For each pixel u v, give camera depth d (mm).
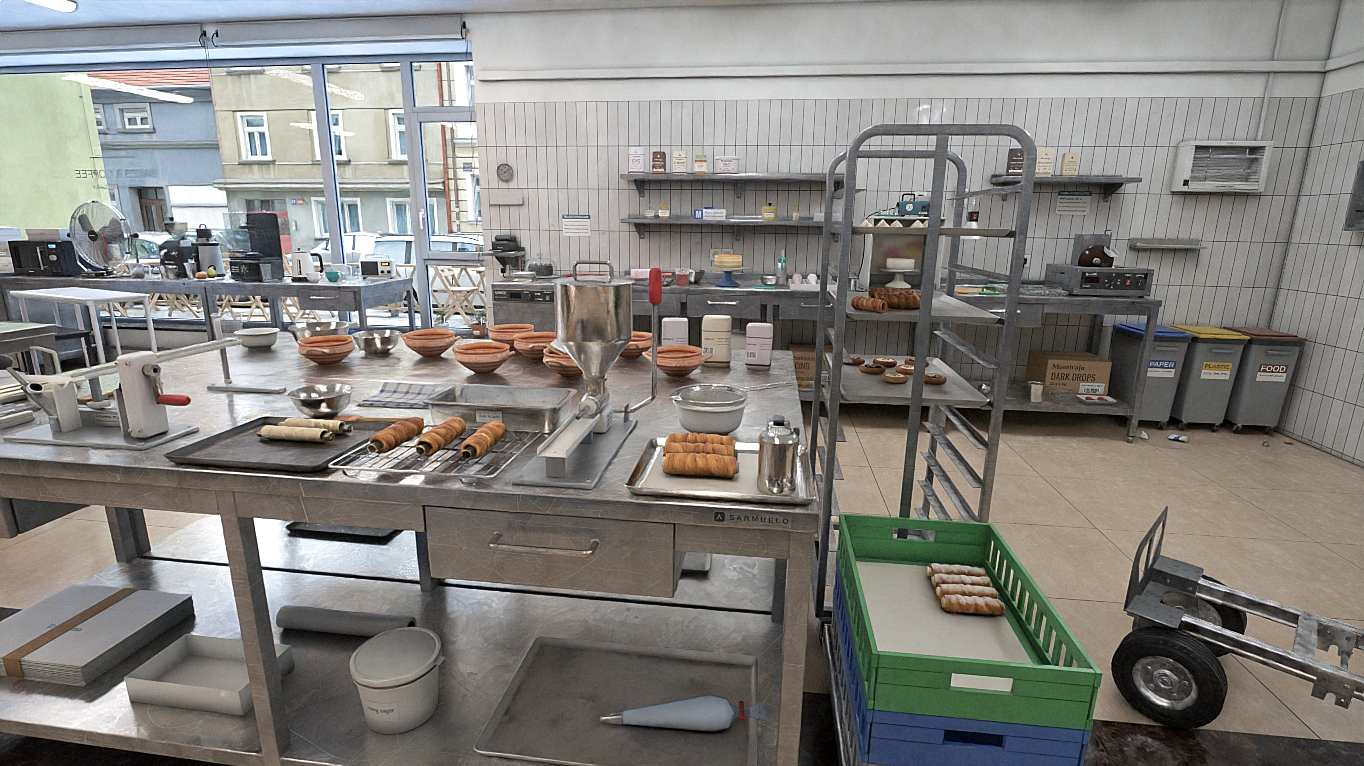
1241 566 2575
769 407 1662
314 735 1419
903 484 1844
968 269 2037
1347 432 3782
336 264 4995
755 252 4753
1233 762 1620
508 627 1811
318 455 1273
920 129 1622
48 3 4234
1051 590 2394
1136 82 4184
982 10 4203
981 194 1853
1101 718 1767
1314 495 3276
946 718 1199
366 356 2213
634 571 1139
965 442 4029
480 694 1552
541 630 1800
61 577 2384
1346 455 3783
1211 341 4100
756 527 1082
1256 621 2211
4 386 1736
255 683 1314
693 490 1091
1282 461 3758
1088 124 4276
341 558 2165
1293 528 2911
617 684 1588
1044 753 1190
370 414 1558
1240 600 1881
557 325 1341
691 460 1168
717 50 4466
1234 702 1829
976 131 1606
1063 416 4609
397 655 1455
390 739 1412
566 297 1302
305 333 2229
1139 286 3918
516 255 4800
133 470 1221
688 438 1285
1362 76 3771
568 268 4963
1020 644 1409
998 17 4200
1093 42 4163
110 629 1682
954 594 1529
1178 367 4177
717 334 2091
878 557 1768
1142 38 4122
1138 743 1681
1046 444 4009
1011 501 3169
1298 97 4084
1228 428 4376
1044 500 3185
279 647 1624
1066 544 2744
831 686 1619
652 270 1414
